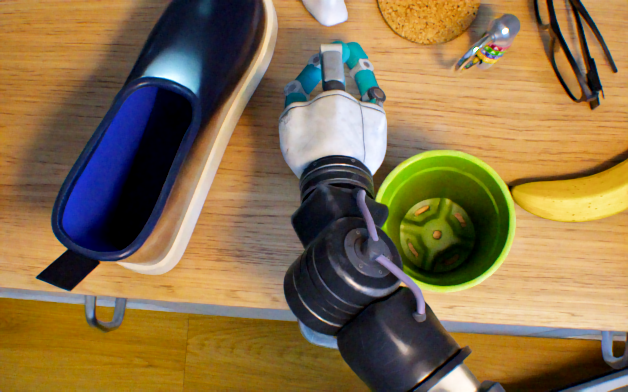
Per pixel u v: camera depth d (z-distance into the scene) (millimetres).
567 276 939
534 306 937
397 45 983
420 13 980
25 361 1767
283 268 958
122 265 939
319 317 765
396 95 975
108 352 1760
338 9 973
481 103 969
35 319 1777
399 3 983
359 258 746
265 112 981
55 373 1761
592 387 1456
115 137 896
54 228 813
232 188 972
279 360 1740
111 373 1754
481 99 970
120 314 1158
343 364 1732
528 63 972
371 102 909
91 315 1046
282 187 969
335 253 739
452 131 967
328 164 809
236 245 964
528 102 966
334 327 771
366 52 984
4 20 1014
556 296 937
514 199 934
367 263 747
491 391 720
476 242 936
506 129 964
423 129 969
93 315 1047
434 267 945
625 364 1020
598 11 975
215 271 961
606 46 946
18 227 980
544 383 1705
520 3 981
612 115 959
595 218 918
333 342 1078
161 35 903
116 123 888
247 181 972
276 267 958
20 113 998
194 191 941
